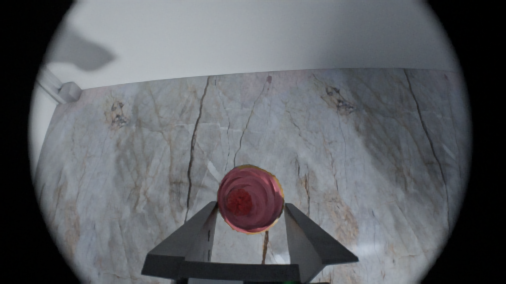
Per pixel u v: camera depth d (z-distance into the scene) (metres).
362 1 0.304
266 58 0.418
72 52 0.350
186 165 0.360
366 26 0.350
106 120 0.410
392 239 0.291
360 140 0.371
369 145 0.366
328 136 0.377
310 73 0.449
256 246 0.298
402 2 0.297
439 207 0.306
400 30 0.353
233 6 0.311
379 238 0.294
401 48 0.396
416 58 0.421
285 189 0.335
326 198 0.326
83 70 0.399
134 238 0.305
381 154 0.357
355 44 0.390
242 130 0.388
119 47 0.361
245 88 0.435
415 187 0.326
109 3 0.278
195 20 0.329
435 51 0.395
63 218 0.316
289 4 0.312
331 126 0.386
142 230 0.311
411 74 0.445
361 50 0.404
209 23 0.336
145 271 0.079
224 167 0.356
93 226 0.312
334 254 0.089
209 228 0.143
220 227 0.312
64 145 0.386
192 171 0.354
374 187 0.331
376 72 0.448
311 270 0.097
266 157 0.362
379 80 0.437
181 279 0.077
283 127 0.389
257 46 0.389
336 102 0.411
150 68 0.420
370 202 0.320
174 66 0.422
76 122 0.411
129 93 0.441
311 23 0.346
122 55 0.379
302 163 0.355
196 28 0.343
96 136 0.393
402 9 0.310
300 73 0.450
